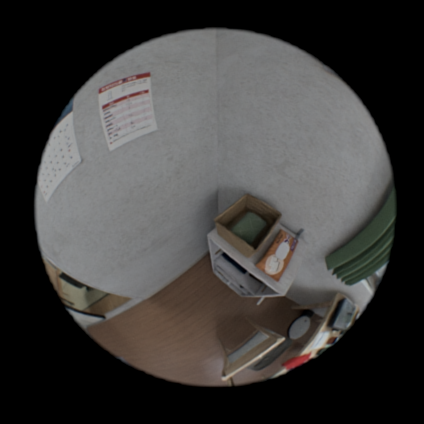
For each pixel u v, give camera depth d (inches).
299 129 9.29
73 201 6.03
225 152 21.30
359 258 4.82
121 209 13.61
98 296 22.21
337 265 9.19
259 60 4.11
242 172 21.20
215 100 14.11
